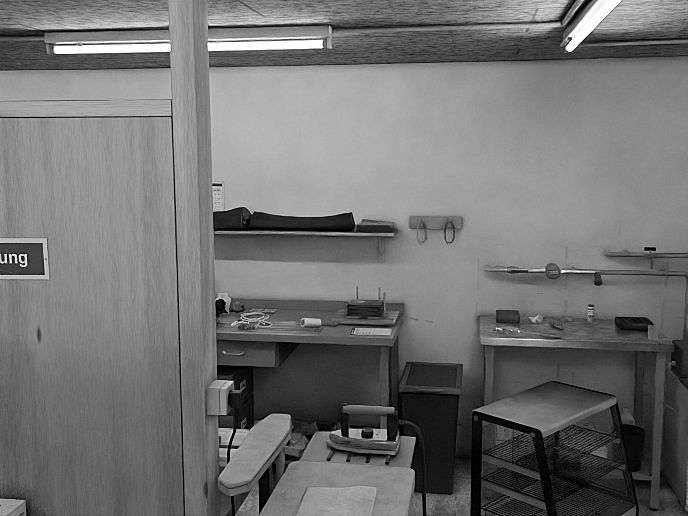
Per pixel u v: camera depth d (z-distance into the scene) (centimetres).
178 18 177.4
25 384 195.9
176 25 177.7
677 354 419.0
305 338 403.3
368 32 313.5
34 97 479.9
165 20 298.3
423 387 406.7
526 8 275.7
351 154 453.1
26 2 264.0
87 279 189.5
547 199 438.6
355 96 448.3
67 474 197.3
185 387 189.1
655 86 421.9
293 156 458.7
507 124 436.8
